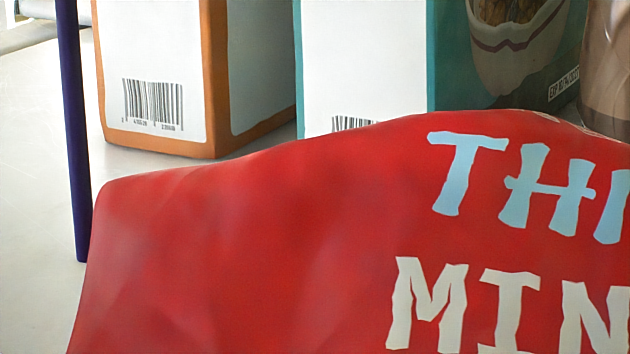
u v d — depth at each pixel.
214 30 0.618
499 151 0.427
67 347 0.466
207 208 0.429
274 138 0.667
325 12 0.573
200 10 0.614
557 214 0.422
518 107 0.643
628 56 0.516
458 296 0.411
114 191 0.445
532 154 0.429
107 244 0.436
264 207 0.424
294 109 0.691
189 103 0.632
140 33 0.633
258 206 0.424
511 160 0.427
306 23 0.579
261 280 0.417
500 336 0.404
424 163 0.423
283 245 0.420
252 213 0.424
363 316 0.412
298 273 0.417
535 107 0.662
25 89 0.756
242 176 0.430
